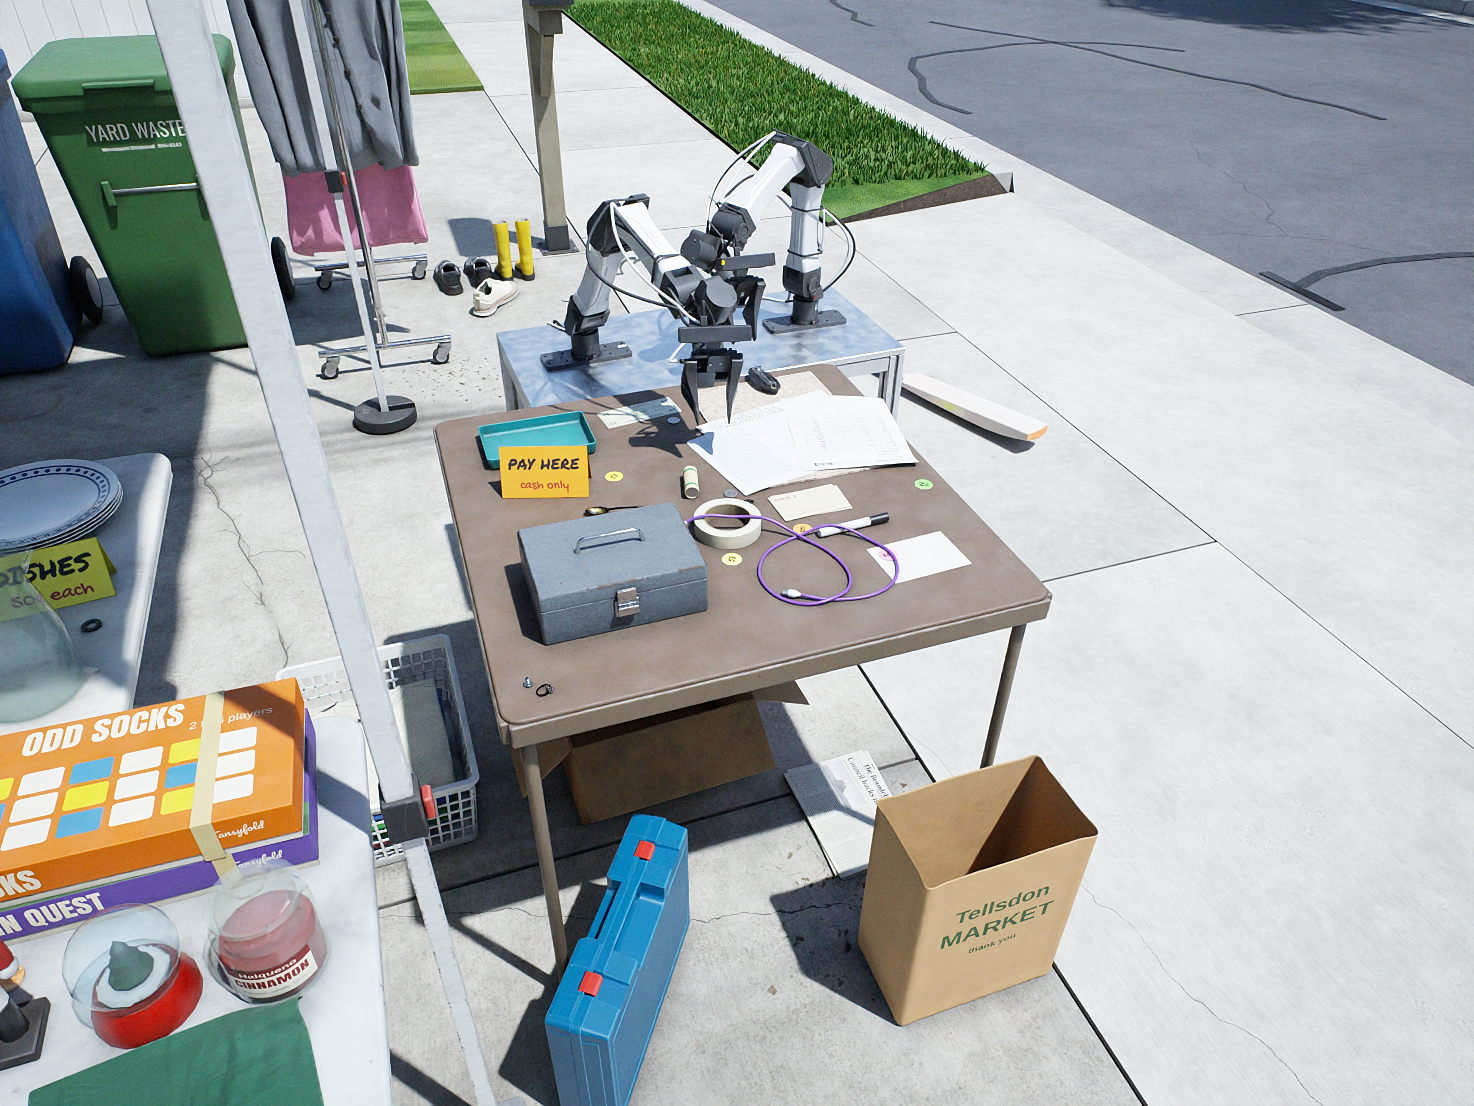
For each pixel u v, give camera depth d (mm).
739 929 1882
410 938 1858
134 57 3222
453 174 5622
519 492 1750
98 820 1028
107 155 3264
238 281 734
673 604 1486
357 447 3253
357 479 3101
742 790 2147
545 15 3858
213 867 1065
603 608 1445
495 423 1962
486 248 4707
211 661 2442
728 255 2131
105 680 1345
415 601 2635
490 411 3457
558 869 1982
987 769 1693
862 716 2326
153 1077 929
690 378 1770
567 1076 1508
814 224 2287
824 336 2399
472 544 1643
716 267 2036
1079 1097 1646
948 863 1820
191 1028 967
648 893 1632
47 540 1542
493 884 1952
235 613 2586
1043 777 1708
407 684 2214
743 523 1702
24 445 3233
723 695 1427
